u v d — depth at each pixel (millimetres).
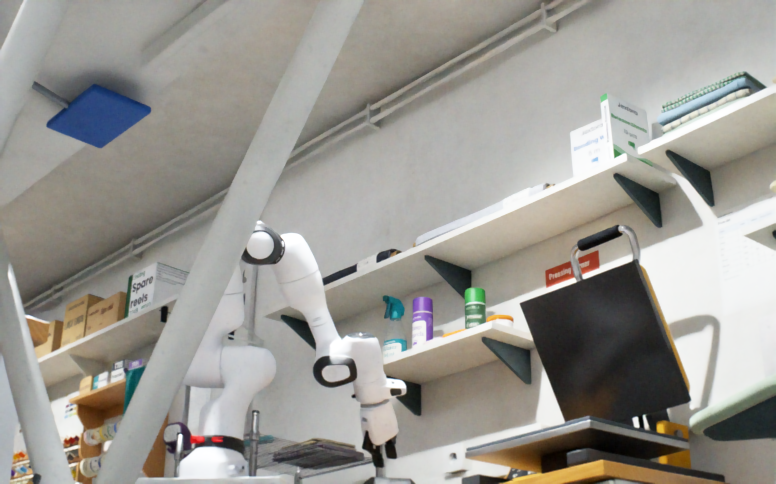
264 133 692
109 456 687
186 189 5083
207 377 2694
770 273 2806
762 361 2719
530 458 2564
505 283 3528
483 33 4034
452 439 3425
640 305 2686
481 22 3976
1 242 903
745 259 2883
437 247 3509
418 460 3498
